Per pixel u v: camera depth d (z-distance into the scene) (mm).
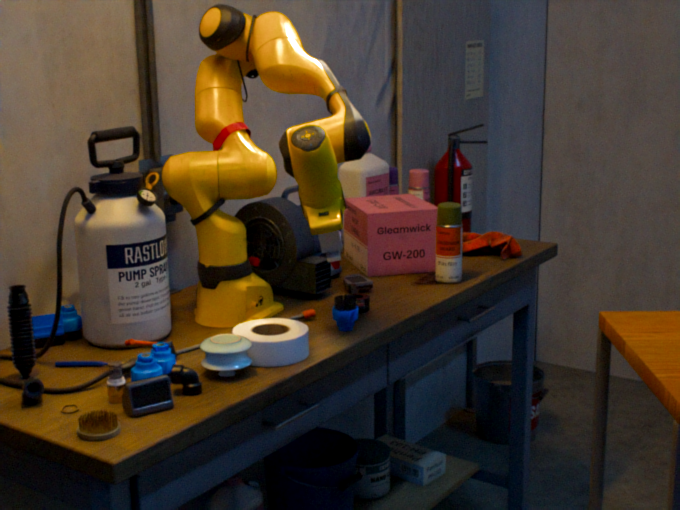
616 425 3835
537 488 3355
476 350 4011
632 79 4040
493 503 3264
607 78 4103
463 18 3536
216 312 2208
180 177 2147
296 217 2406
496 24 3844
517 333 2939
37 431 1677
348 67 3080
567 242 4364
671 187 4031
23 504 2266
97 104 2292
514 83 4042
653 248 4129
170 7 2438
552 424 3868
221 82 2218
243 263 2206
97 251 2035
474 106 3688
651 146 4047
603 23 4068
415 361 2367
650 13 3942
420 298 2373
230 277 2192
